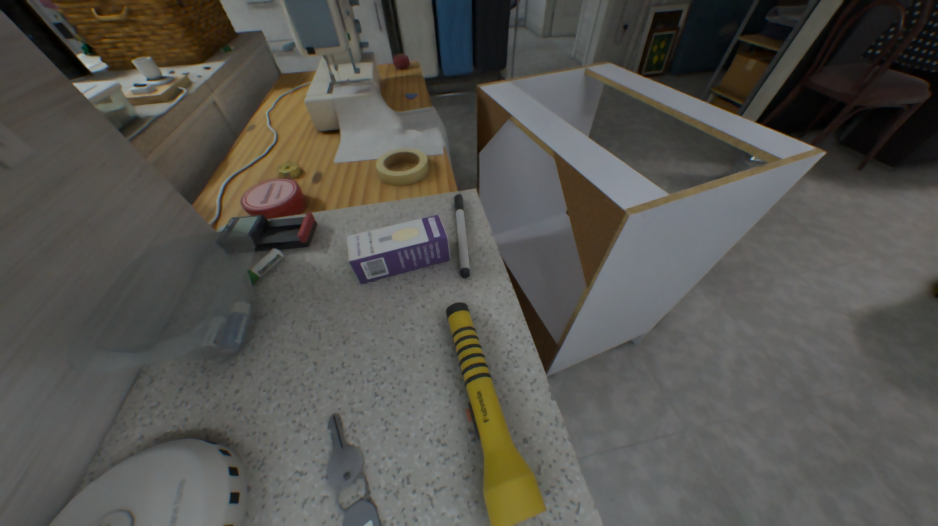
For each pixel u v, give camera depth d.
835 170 1.852
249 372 0.259
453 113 2.596
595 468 0.886
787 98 1.840
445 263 0.336
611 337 0.917
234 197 0.601
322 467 0.212
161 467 0.187
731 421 0.958
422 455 0.214
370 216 0.395
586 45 3.243
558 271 1.116
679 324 1.190
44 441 0.199
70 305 0.225
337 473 0.207
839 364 1.068
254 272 0.319
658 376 1.058
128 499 0.175
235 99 0.925
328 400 0.241
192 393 0.249
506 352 0.264
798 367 1.065
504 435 0.200
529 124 0.634
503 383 0.246
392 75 1.071
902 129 1.753
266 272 0.333
